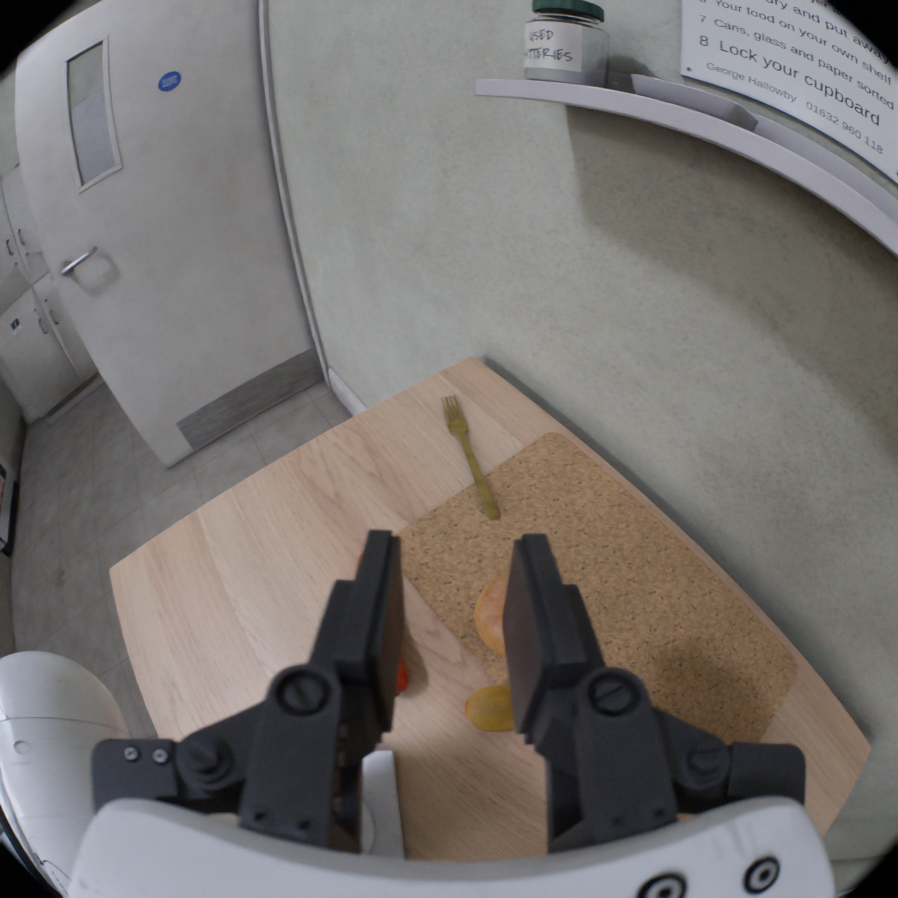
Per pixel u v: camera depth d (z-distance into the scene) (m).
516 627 0.082
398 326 0.885
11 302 0.998
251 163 0.906
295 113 0.697
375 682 0.060
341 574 0.424
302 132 0.729
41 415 1.546
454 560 0.431
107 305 0.867
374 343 1.058
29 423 1.689
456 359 0.756
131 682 0.871
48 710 0.062
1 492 1.052
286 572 0.423
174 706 0.306
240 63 0.593
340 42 0.416
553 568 0.078
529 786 0.279
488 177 0.434
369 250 0.802
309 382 1.696
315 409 1.627
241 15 0.430
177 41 0.379
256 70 0.648
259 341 1.400
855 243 0.141
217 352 1.300
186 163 0.757
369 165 0.614
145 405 1.195
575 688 0.059
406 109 0.449
